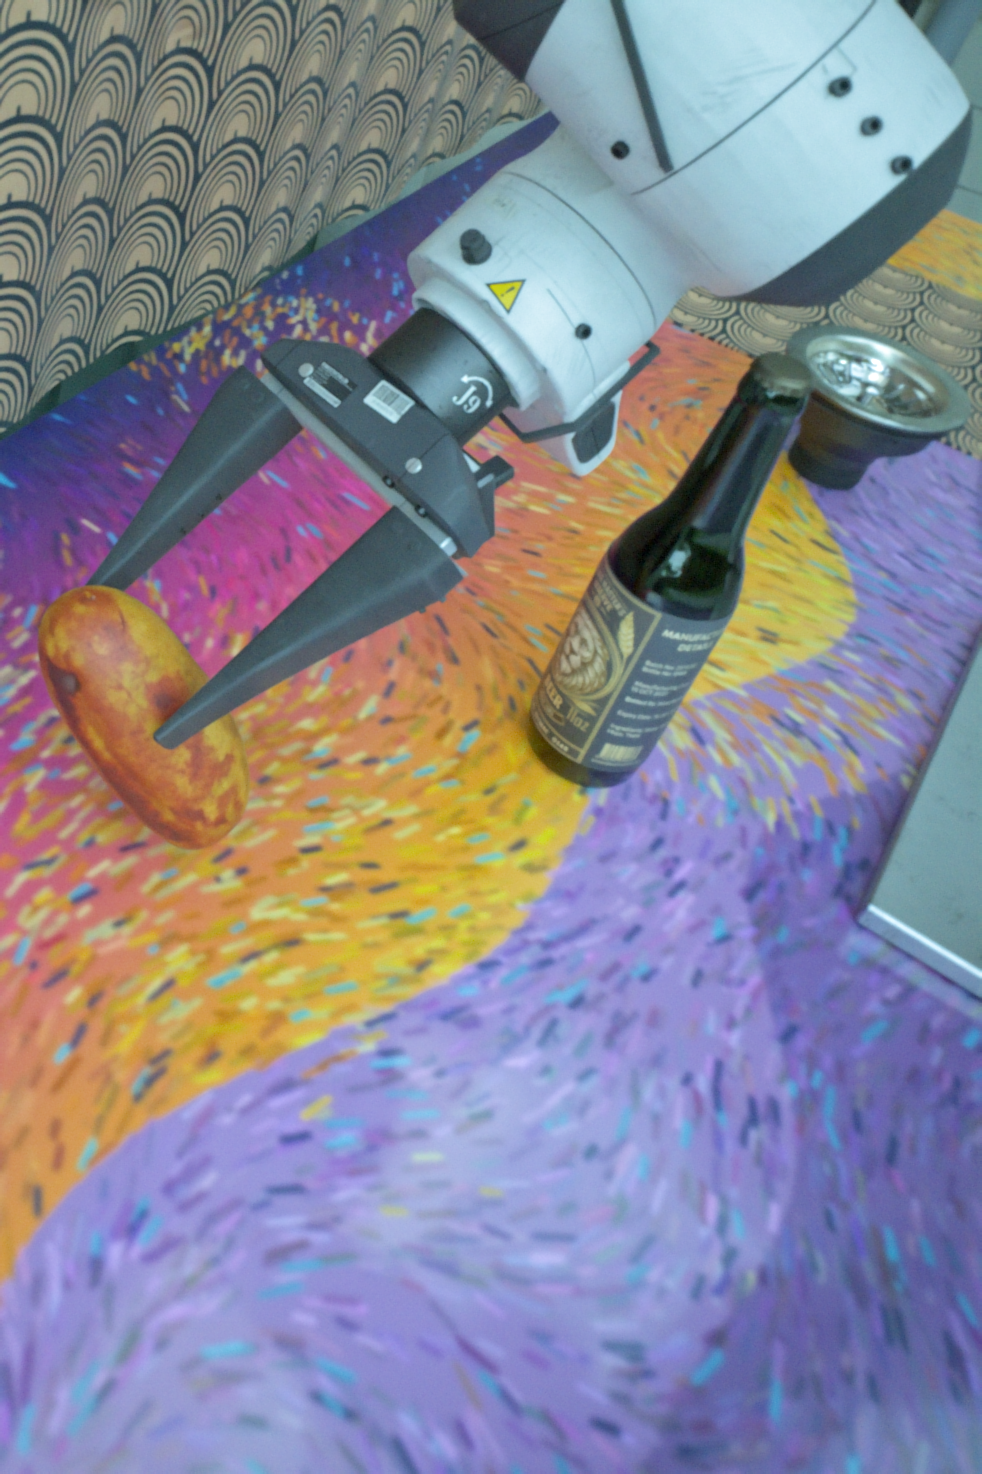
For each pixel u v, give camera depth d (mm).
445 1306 504
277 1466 458
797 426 991
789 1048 608
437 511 523
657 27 433
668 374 1016
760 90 432
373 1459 464
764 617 826
